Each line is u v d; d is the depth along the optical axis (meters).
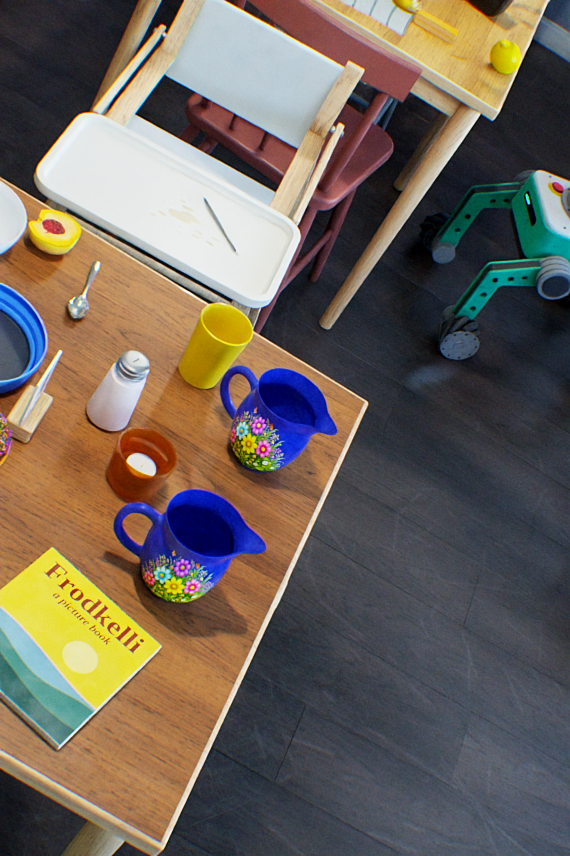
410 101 4.131
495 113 2.746
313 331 3.237
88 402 1.741
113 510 1.666
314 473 1.856
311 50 2.345
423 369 3.328
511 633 2.897
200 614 1.624
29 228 1.866
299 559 2.770
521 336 3.598
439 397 3.288
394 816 2.470
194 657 1.581
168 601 1.601
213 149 3.525
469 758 2.633
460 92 2.742
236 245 2.108
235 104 2.447
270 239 2.154
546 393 3.489
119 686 1.497
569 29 4.774
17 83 3.350
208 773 2.361
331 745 2.513
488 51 2.900
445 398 3.295
